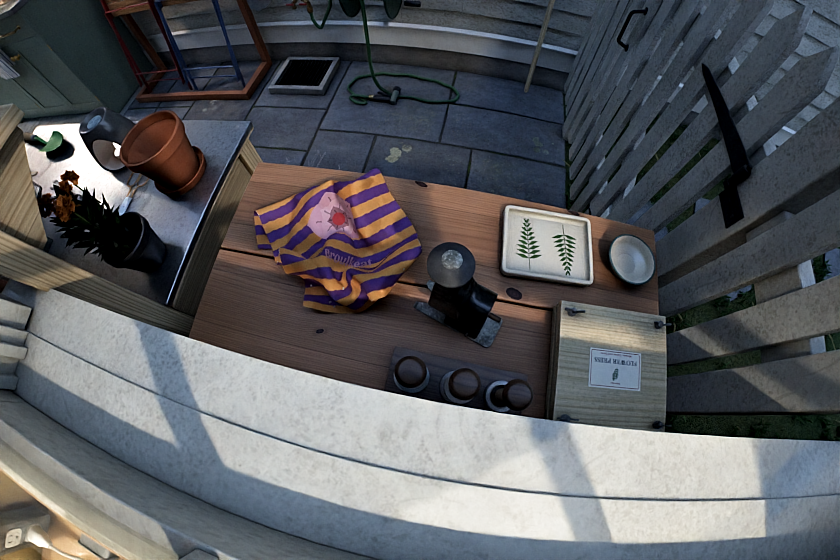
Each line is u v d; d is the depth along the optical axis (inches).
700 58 21.36
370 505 8.89
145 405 9.78
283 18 60.39
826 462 8.51
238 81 63.87
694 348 19.57
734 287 16.81
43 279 11.42
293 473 9.19
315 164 59.69
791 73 12.21
